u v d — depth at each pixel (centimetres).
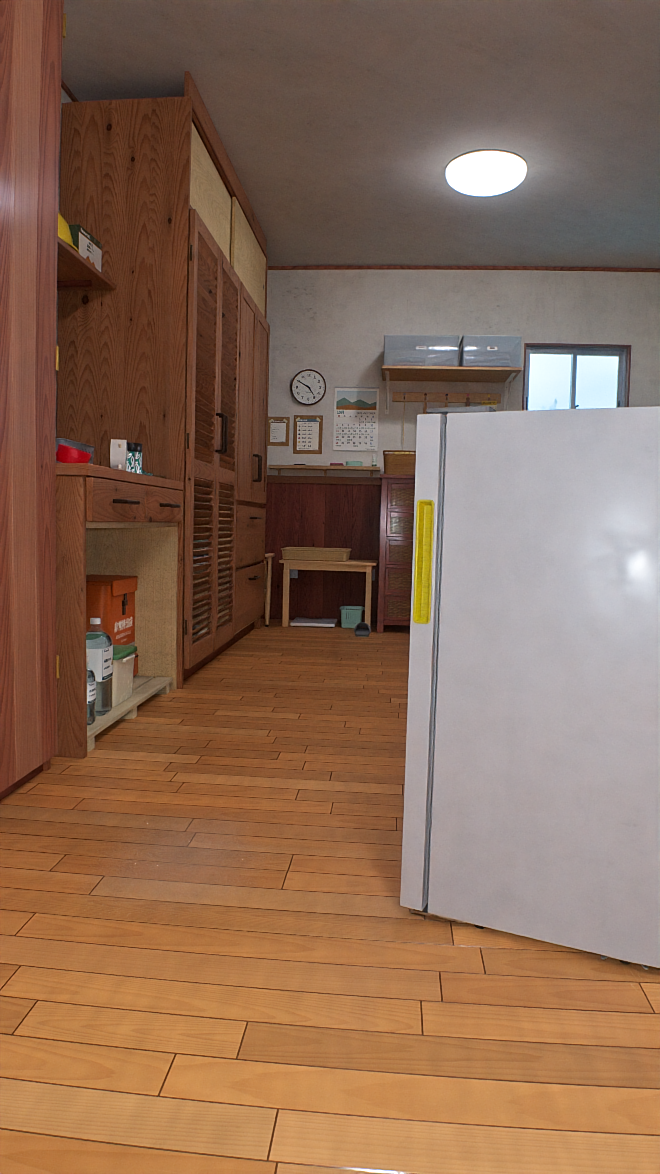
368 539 508.2
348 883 139.4
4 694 168.7
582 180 358.7
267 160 349.0
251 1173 74.6
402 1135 80.1
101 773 196.0
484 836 120.8
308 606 515.7
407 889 127.4
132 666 258.7
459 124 311.6
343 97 293.6
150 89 289.8
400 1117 82.8
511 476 115.2
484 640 118.7
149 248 283.6
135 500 225.8
